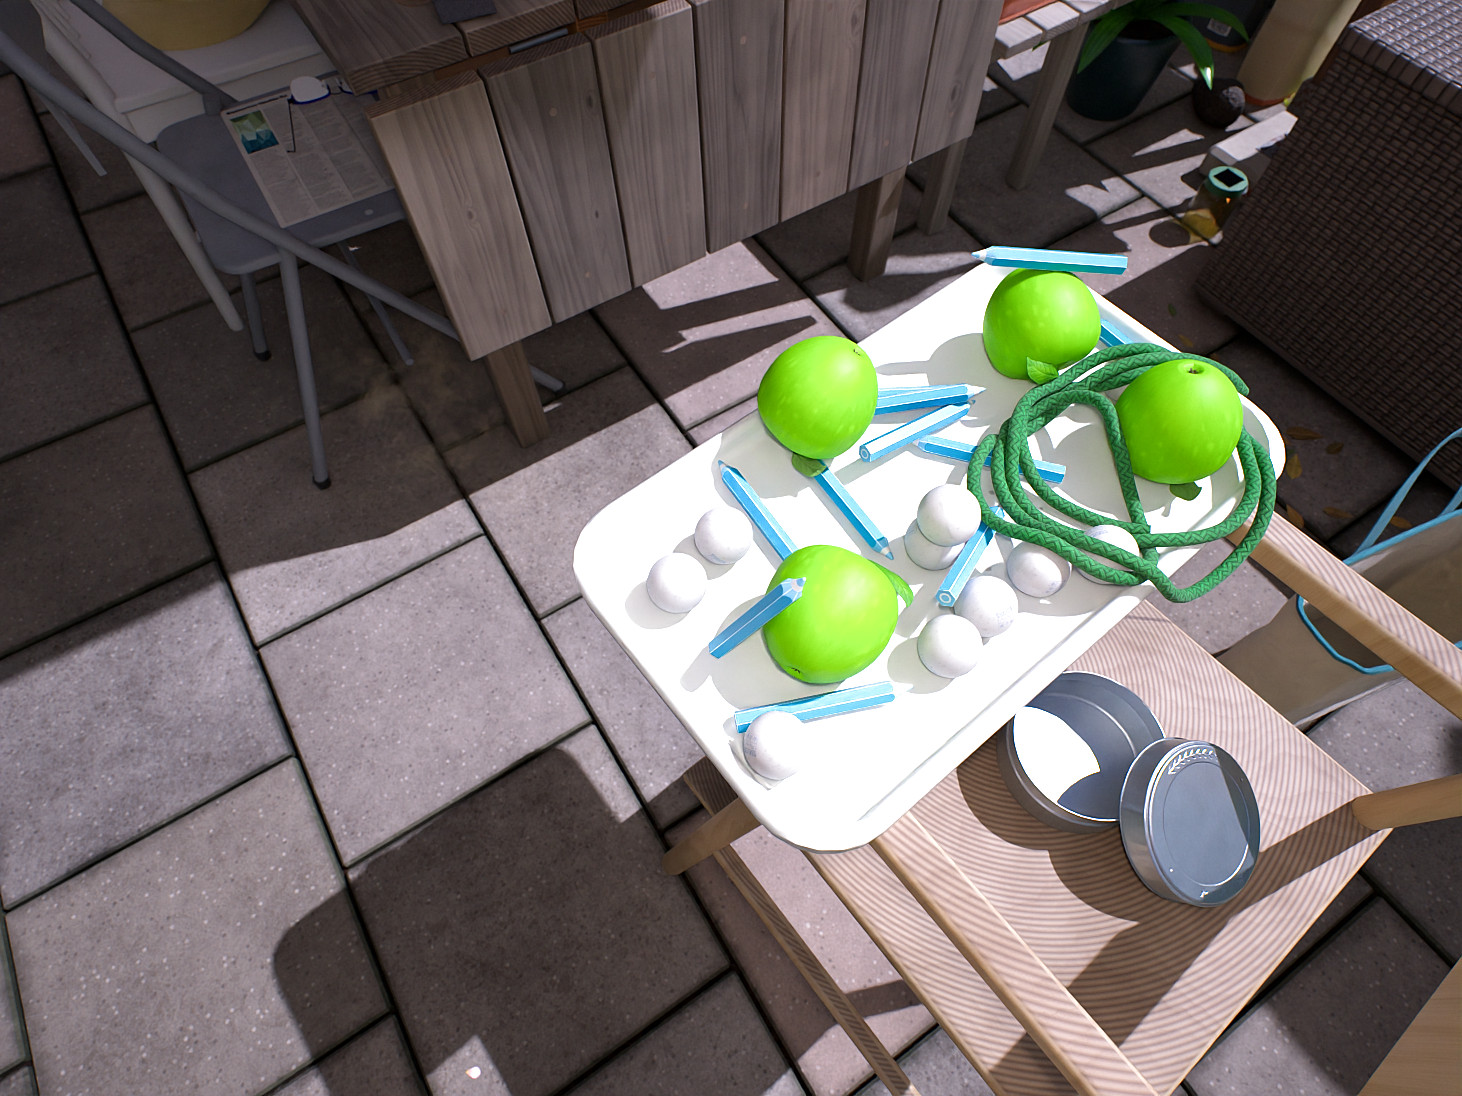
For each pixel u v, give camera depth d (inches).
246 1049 42.67
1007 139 77.87
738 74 42.74
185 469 59.90
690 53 40.42
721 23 40.19
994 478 22.53
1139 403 21.56
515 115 37.85
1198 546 21.55
